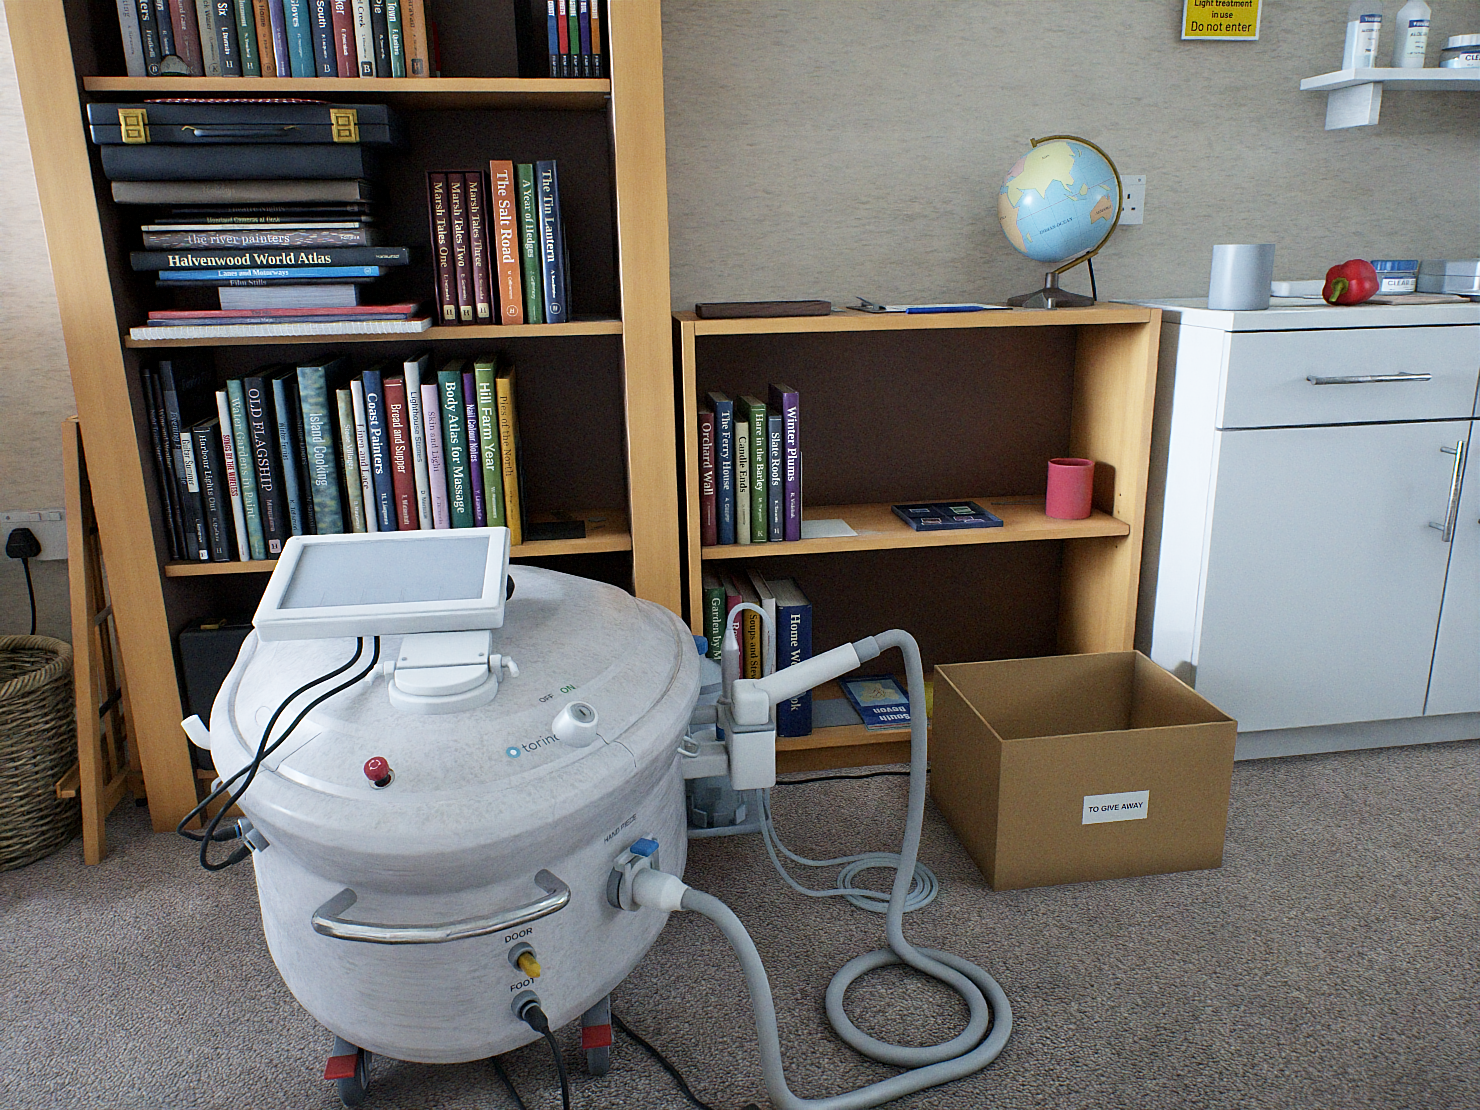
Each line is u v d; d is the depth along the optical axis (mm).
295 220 1649
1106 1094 1246
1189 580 1896
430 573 1250
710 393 1935
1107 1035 1338
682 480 1879
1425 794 1894
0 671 1863
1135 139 2073
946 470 2162
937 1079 1254
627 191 1680
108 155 1503
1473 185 2201
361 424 1734
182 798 1828
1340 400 1800
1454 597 1935
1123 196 2064
